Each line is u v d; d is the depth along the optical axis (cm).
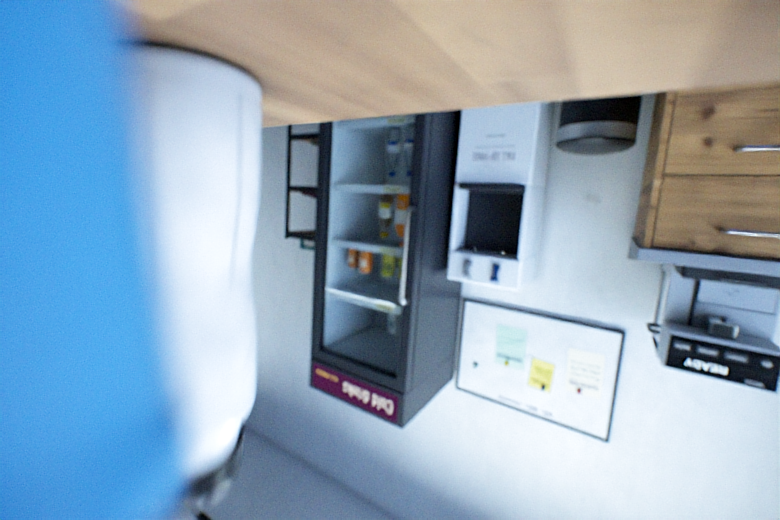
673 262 97.5
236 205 17.5
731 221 92.3
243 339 19.0
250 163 18.0
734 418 139.5
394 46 13.9
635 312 154.6
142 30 13.9
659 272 149.0
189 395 17.0
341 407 254.1
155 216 15.6
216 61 15.9
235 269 18.3
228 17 12.4
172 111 15.2
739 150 88.9
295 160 261.3
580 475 171.4
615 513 164.4
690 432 147.3
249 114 17.6
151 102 14.9
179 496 18.2
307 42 14.0
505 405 187.0
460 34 12.6
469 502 204.6
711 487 144.9
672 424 150.4
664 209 99.7
